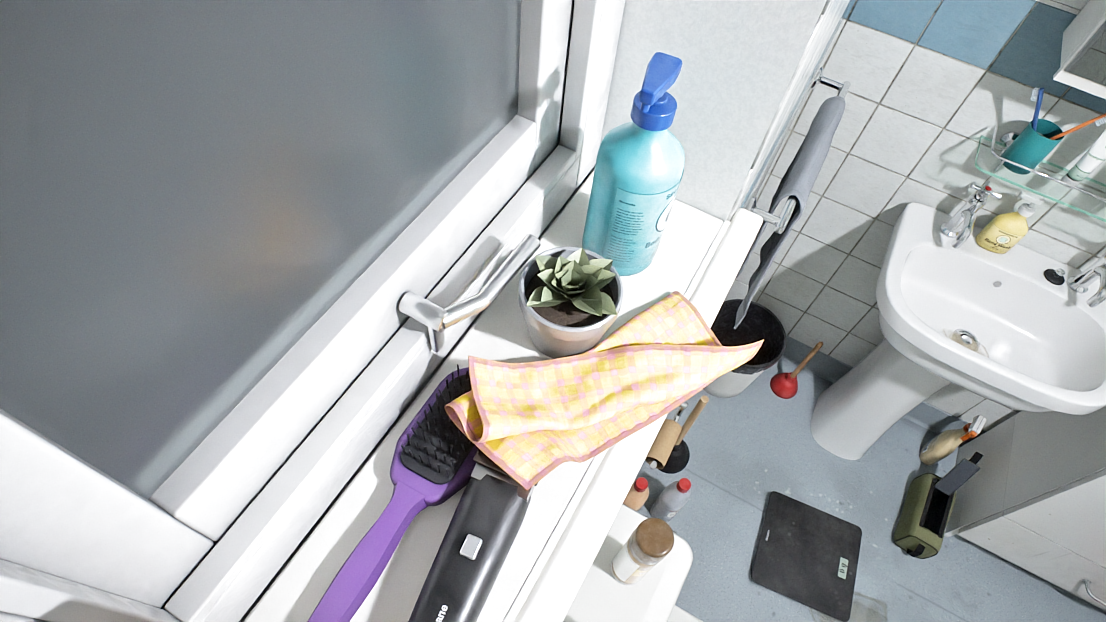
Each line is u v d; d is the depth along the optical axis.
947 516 1.813
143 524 0.298
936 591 1.802
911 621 1.751
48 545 0.249
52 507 0.242
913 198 1.531
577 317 0.479
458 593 0.381
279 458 0.387
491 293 0.443
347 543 0.425
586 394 0.480
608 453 0.476
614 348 0.506
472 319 0.528
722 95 0.524
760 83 0.499
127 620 0.284
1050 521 1.569
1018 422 1.798
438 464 0.426
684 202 0.635
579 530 0.441
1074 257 1.427
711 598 1.751
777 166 1.665
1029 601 1.802
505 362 0.513
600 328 0.466
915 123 1.395
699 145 0.574
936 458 1.971
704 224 0.617
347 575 0.399
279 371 0.369
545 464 0.420
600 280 0.480
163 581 0.334
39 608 0.231
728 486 1.940
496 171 0.484
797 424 2.078
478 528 0.403
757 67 0.490
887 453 2.041
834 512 1.916
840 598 1.751
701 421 2.059
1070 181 1.237
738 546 1.838
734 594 1.761
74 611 0.249
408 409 0.484
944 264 1.479
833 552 1.823
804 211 1.727
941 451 1.941
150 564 0.317
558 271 0.479
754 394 2.130
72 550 0.262
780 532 1.846
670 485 1.740
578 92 0.521
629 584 1.000
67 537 0.257
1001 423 1.884
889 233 1.639
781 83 0.490
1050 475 1.543
